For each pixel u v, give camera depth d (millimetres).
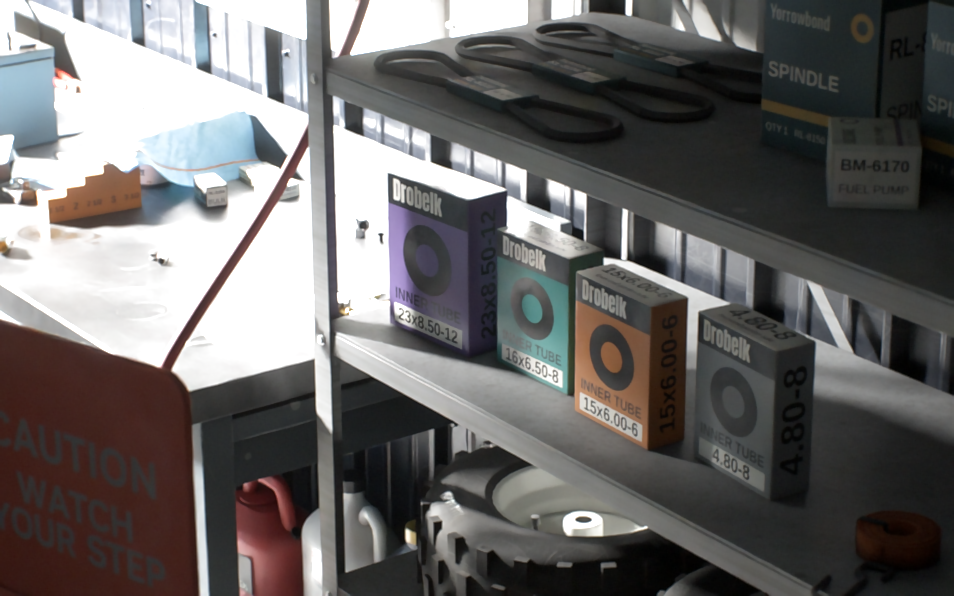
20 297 3076
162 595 1710
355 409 2981
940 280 1922
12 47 3711
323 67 2609
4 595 1827
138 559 1716
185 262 3194
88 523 1740
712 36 2763
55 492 1755
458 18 3194
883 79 2181
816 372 2586
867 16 2166
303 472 3835
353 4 3402
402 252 2685
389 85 2529
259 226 2797
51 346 1704
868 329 2645
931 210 2101
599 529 2734
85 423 1710
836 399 2511
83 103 3978
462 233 2587
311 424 2945
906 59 2197
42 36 4166
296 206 3431
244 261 3197
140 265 3183
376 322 2742
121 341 2908
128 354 2866
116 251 3240
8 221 3370
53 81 3728
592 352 2433
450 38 2733
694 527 2223
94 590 1759
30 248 3254
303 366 2840
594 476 2340
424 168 2681
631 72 2578
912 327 2586
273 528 3564
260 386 2810
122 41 3990
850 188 2101
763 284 2765
